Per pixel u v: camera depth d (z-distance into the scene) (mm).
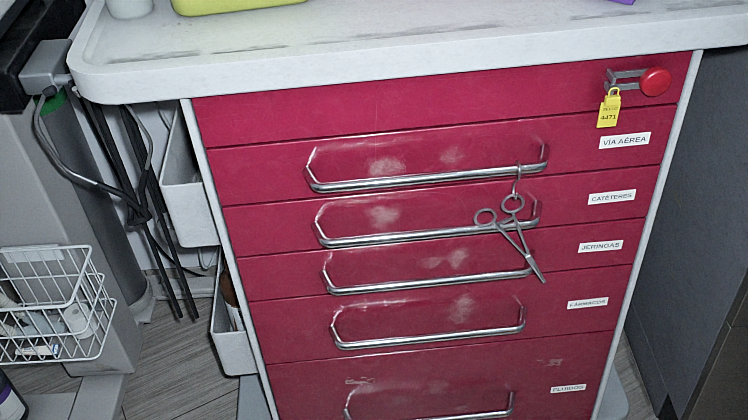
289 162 818
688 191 1223
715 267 1139
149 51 744
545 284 1000
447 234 861
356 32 746
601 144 835
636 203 906
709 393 1231
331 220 885
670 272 1324
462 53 714
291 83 723
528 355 1114
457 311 1026
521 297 1016
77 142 1307
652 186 888
